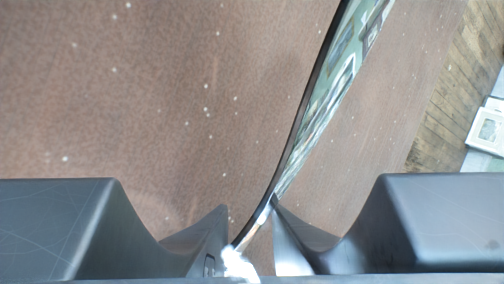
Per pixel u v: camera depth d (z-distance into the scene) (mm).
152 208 139
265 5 148
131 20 115
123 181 128
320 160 204
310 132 115
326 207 221
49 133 108
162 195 140
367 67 209
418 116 271
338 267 55
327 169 211
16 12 95
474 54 2302
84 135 115
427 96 272
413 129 272
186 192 147
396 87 237
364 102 217
